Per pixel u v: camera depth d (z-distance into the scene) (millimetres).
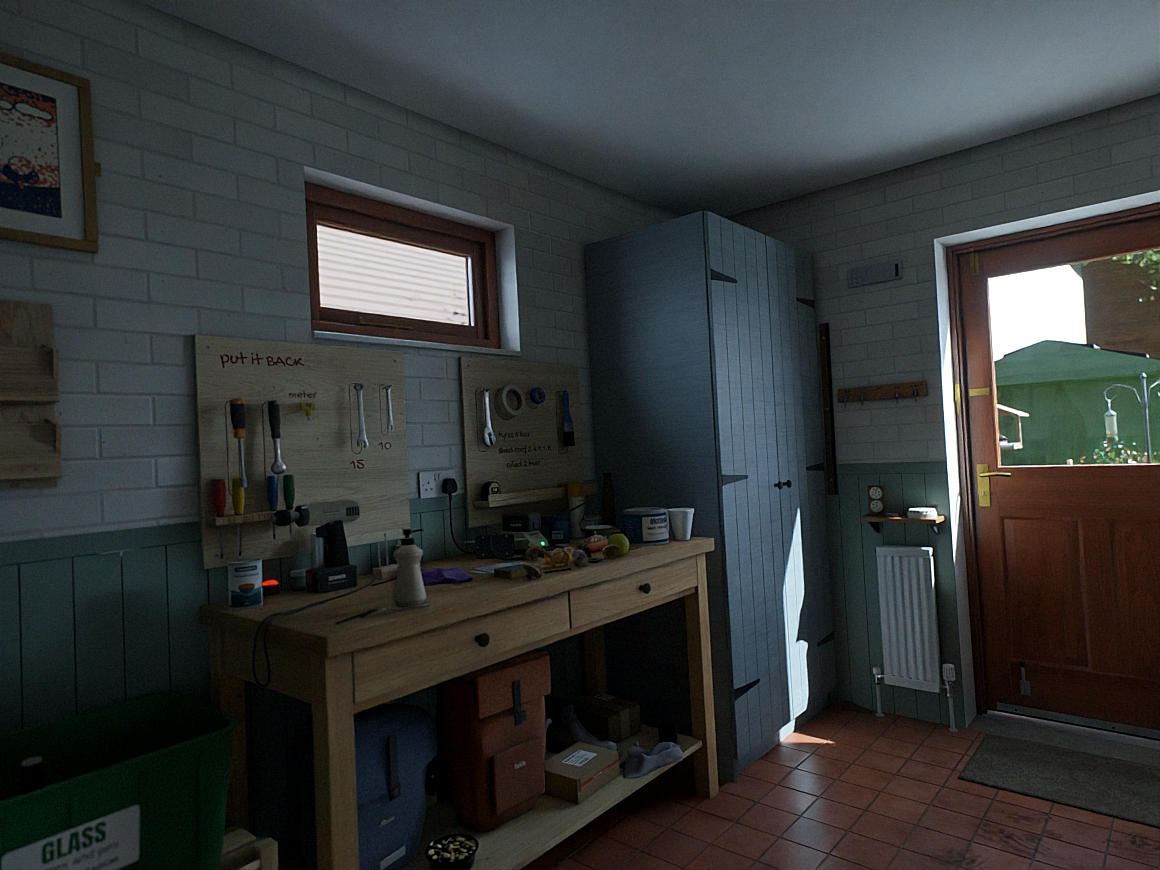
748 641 2712
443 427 2415
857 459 3269
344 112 2194
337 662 1464
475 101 2347
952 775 2606
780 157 2946
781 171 3101
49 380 1532
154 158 1782
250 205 1957
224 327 1886
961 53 2217
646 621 2855
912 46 2160
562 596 1985
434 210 2513
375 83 2206
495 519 2553
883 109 2565
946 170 3015
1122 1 2001
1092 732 2907
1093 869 2035
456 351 2476
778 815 2384
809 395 3270
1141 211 2756
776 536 2939
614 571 2116
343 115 2190
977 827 2265
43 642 1563
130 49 1757
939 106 2568
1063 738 2869
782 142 2799
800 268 3267
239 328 1915
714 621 2655
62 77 1633
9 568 1526
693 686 2541
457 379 2472
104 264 1688
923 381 3069
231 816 1764
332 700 1451
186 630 1777
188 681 1775
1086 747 2783
